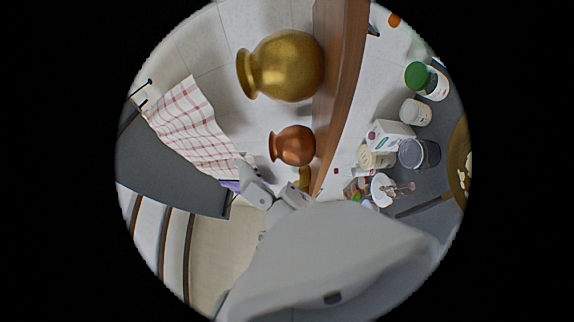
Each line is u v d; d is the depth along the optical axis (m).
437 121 0.143
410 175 0.264
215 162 0.399
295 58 0.092
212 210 0.727
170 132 0.218
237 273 1.325
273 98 0.150
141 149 0.234
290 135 0.254
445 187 0.126
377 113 0.296
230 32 0.122
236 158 0.398
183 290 0.727
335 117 0.120
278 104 0.299
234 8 0.078
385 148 0.302
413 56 0.113
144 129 0.240
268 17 0.108
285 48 0.085
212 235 1.729
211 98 0.259
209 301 0.840
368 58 0.164
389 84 0.205
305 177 0.425
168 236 1.070
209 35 0.113
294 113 0.327
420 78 0.106
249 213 2.000
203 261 1.380
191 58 0.144
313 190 0.367
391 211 0.344
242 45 0.154
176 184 0.443
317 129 0.235
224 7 0.069
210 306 0.764
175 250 1.093
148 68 0.099
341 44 0.056
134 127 0.184
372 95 0.247
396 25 0.053
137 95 0.141
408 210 0.204
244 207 2.072
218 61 0.174
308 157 0.266
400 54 0.126
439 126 0.140
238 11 0.086
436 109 0.137
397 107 0.259
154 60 0.093
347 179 0.777
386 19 0.071
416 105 0.166
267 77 0.112
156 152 0.321
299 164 0.278
